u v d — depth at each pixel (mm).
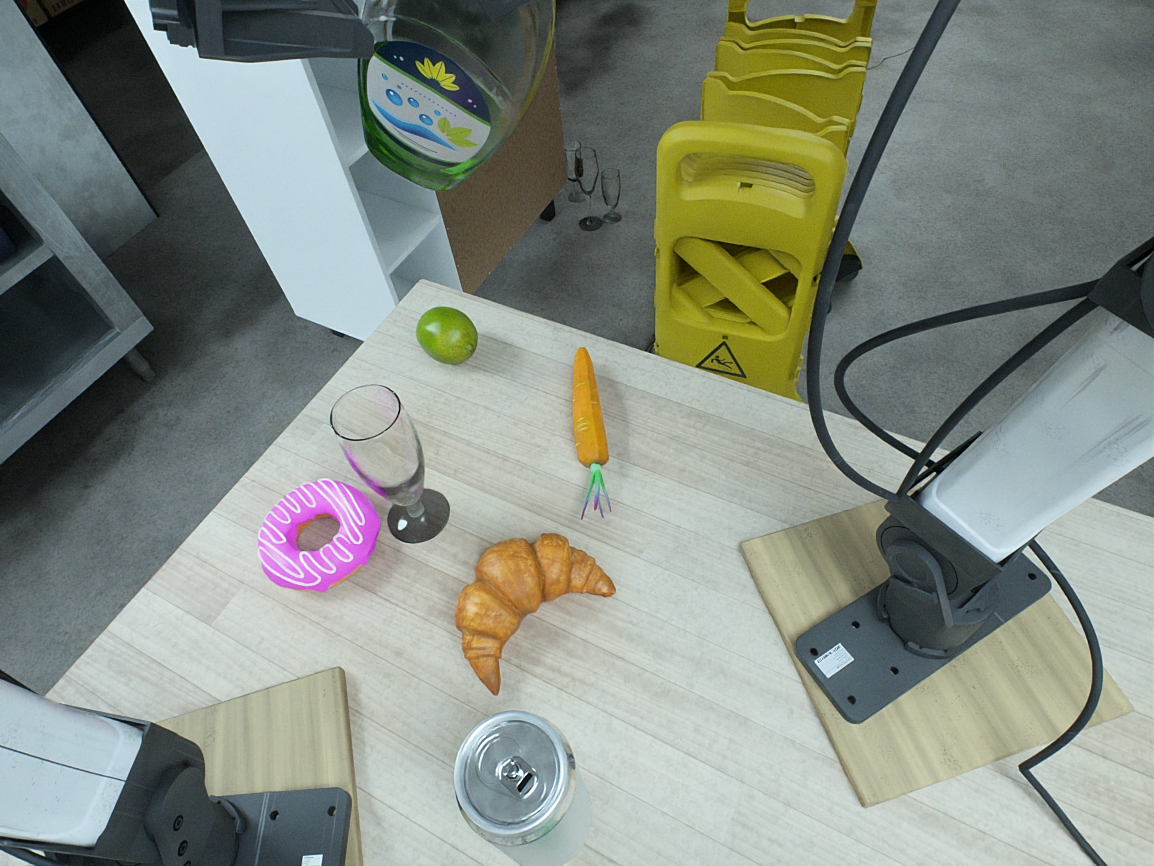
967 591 435
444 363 757
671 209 1177
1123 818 476
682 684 546
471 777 375
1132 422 301
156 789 392
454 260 1770
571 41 2872
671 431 685
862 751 499
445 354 719
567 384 728
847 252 1910
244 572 628
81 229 2163
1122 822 474
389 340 782
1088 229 2027
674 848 483
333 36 364
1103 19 2690
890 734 504
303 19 352
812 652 540
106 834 358
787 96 1346
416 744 534
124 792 369
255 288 2124
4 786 311
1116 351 285
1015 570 558
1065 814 469
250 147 1428
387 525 646
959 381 1744
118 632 603
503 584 551
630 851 484
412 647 578
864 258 2020
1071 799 484
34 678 1463
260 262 2193
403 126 453
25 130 1946
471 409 718
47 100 1968
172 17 315
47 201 1508
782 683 541
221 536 651
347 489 628
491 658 545
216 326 2039
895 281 1959
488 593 551
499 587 552
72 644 1501
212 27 323
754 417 688
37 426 1648
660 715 534
